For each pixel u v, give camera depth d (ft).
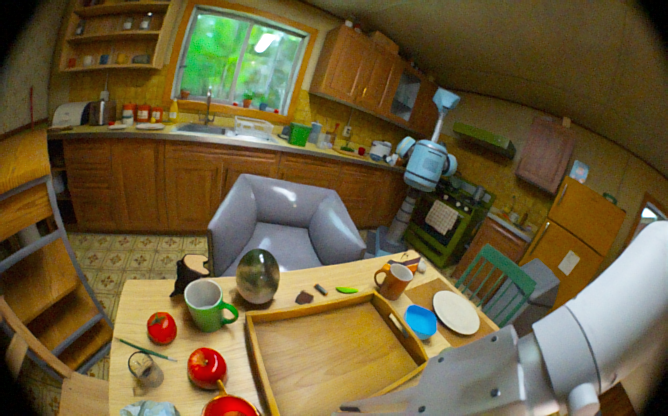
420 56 6.507
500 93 6.151
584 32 1.019
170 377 0.698
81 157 2.264
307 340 1.299
